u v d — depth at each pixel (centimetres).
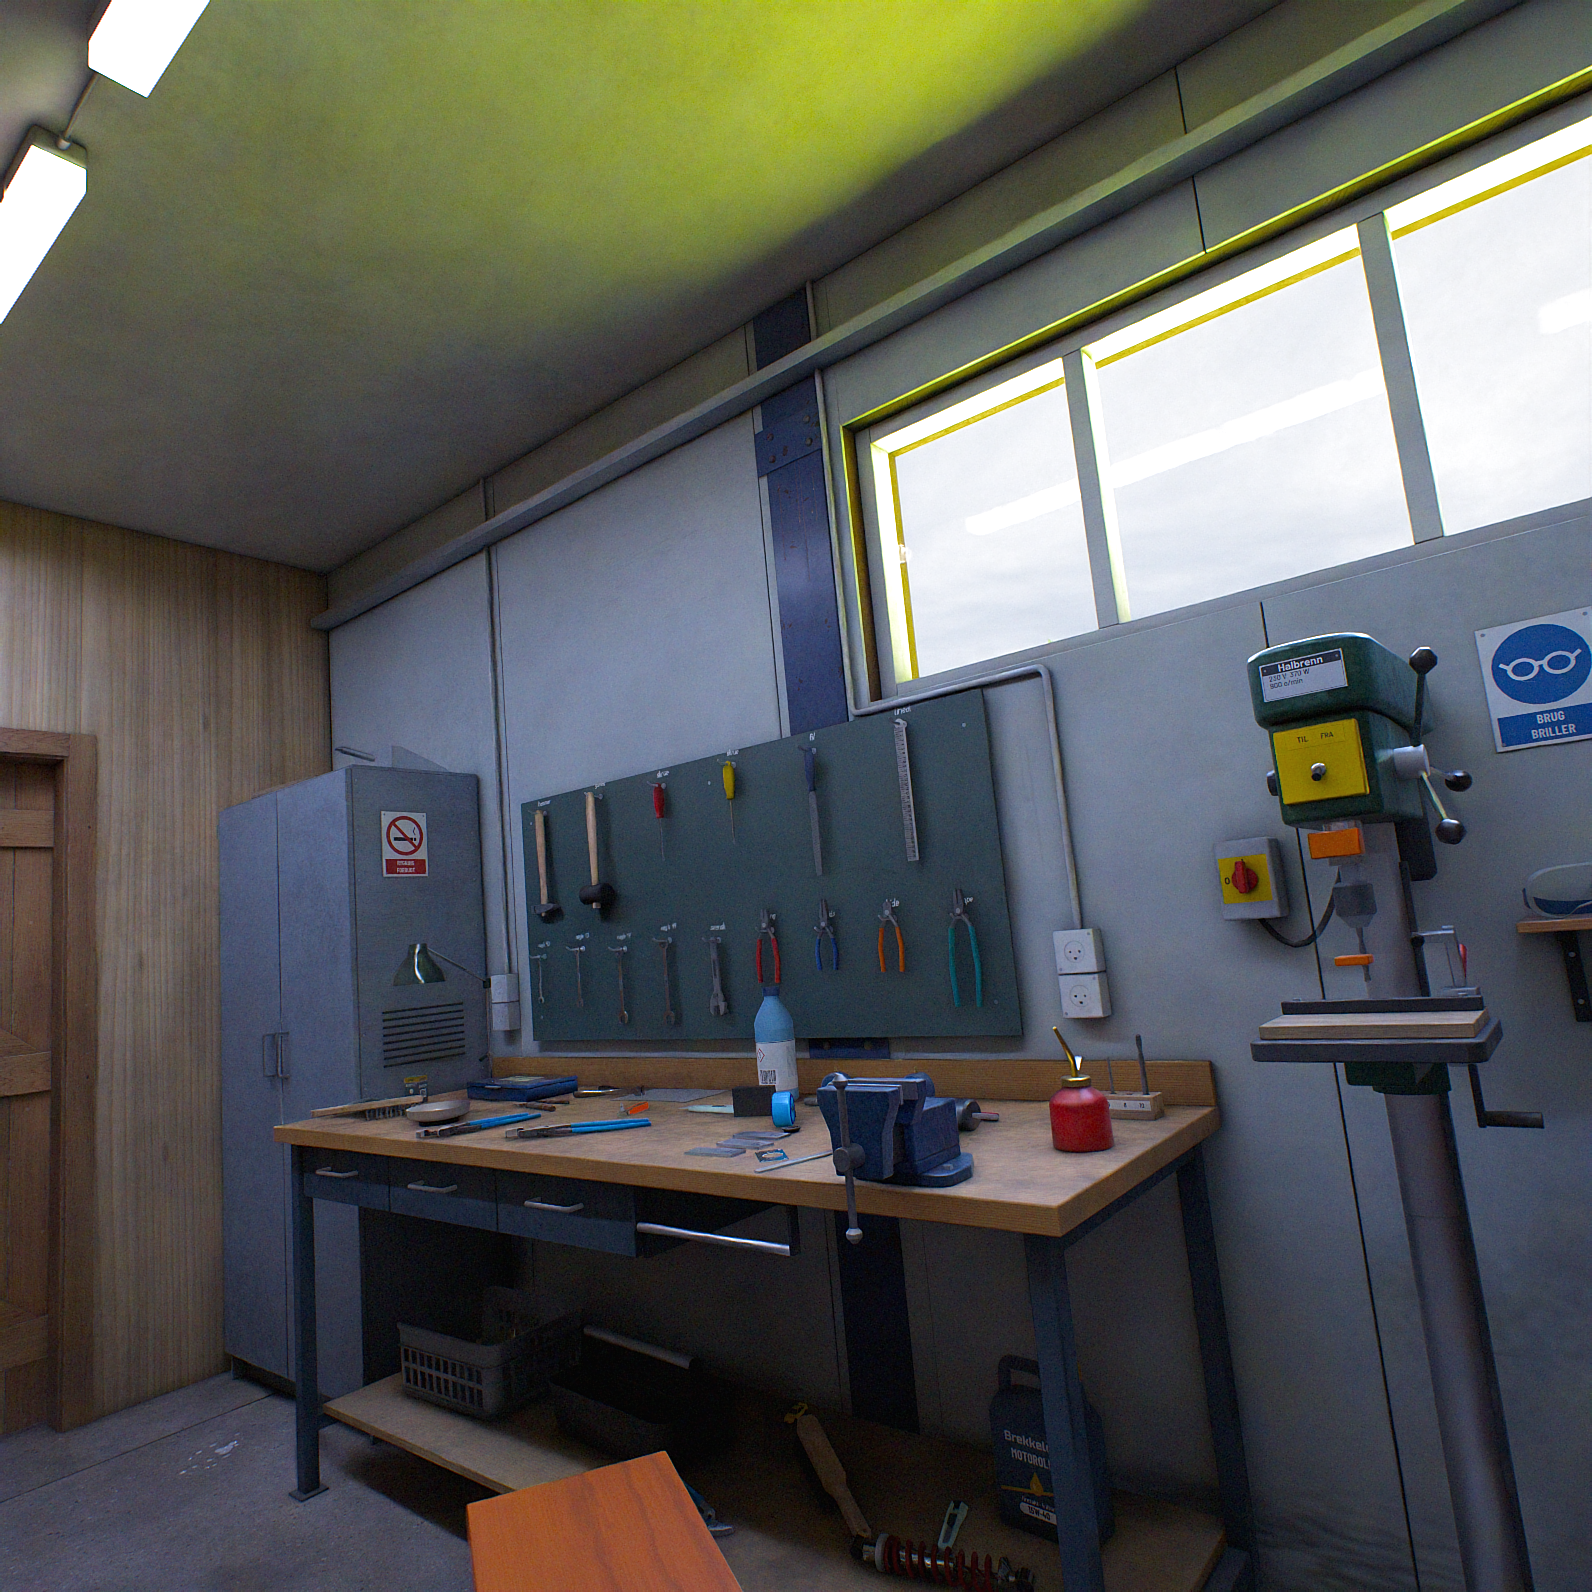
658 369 286.3
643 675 286.9
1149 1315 189.3
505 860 323.7
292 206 214.1
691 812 267.8
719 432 272.7
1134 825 195.9
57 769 332.9
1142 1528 175.1
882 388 239.2
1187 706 190.7
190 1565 225.4
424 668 359.9
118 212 211.5
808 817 242.8
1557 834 154.6
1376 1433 165.5
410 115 194.1
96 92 183.1
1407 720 146.4
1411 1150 143.7
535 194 216.9
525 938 315.0
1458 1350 139.1
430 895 314.4
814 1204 152.9
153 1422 302.7
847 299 247.3
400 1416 245.7
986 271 218.4
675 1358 217.7
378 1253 284.5
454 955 317.6
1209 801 187.2
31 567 330.1
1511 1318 155.1
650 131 202.9
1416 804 147.4
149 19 161.1
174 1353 326.9
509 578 330.2
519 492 329.1
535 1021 304.9
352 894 295.2
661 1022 270.9
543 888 301.2
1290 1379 173.8
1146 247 200.3
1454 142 170.5
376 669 381.1
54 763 332.8
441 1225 300.3
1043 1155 156.5
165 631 358.9
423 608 362.4
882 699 234.8
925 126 207.9
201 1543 234.0
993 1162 154.9
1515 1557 135.5
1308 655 132.2
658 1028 271.5
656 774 277.0
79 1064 318.1
